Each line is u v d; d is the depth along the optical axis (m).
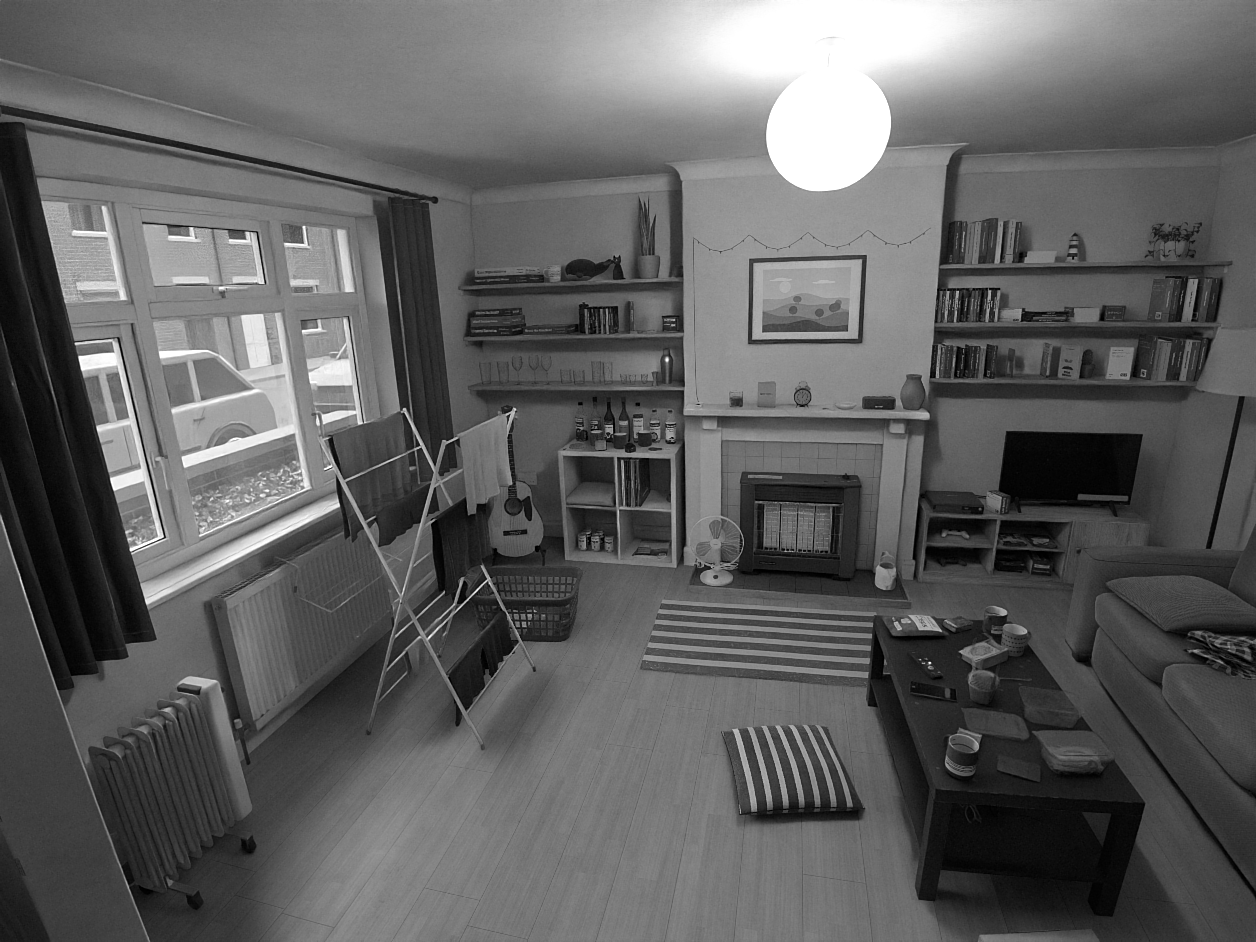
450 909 1.881
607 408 4.303
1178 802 2.130
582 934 1.795
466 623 3.575
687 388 3.922
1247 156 3.027
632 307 4.076
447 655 3.260
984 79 2.126
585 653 3.242
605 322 4.035
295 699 2.823
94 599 1.797
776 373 3.772
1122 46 1.794
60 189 1.917
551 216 4.174
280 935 1.799
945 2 1.518
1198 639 2.272
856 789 2.291
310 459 3.083
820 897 1.879
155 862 1.791
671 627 3.451
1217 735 1.906
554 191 4.108
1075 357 3.498
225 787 2.061
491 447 2.526
